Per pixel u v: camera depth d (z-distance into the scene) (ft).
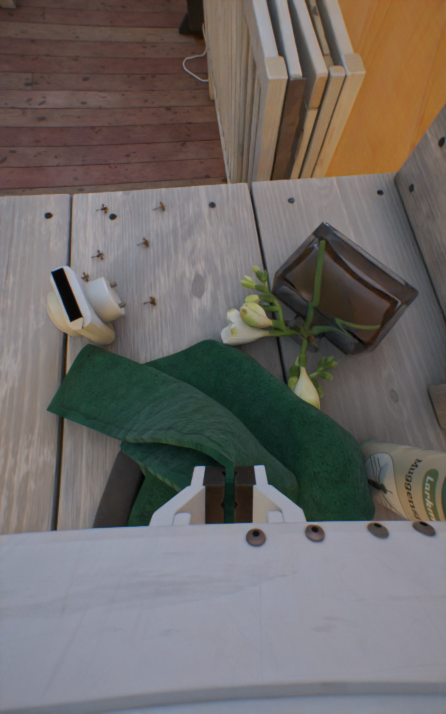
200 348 0.824
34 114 4.755
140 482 0.715
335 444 0.661
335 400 0.858
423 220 0.989
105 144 4.672
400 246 1.037
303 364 0.807
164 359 0.852
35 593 0.235
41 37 5.272
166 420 0.616
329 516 0.610
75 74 5.079
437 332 0.944
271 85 1.289
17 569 0.254
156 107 4.988
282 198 1.072
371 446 0.746
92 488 0.754
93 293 0.745
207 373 0.823
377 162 1.896
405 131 1.616
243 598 0.229
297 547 0.273
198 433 0.527
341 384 0.874
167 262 0.966
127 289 0.928
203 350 0.821
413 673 0.192
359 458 0.675
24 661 0.196
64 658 0.197
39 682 0.187
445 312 0.941
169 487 0.687
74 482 0.756
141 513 0.672
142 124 4.844
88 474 0.763
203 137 4.840
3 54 5.099
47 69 5.065
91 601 0.228
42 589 0.237
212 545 0.274
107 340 0.822
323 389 0.866
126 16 5.593
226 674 0.188
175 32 5.564
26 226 0.973
